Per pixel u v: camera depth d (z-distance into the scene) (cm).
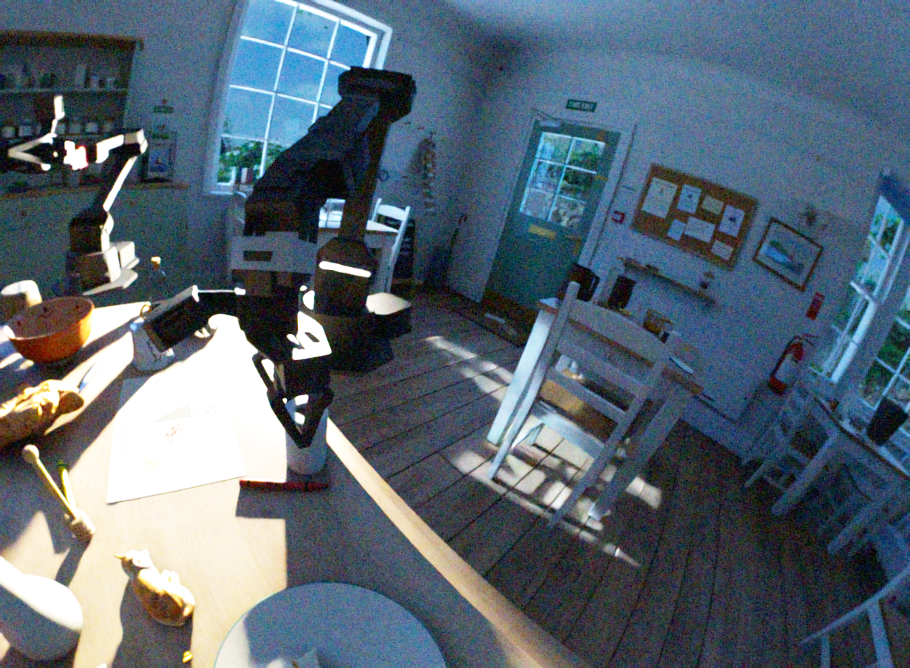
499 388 207.8
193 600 16.9
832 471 155.9
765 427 183.4
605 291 142.4
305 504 28.8
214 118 158.9
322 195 25.3
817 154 119.4
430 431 155.5
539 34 209.5
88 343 36.6
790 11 61.0
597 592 93.1
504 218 318.4
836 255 127.7
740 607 83.7
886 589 37.8
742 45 107.8
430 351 229.6
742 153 160.3
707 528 126.3
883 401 102.1
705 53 137.8
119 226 129.4
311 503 29.1
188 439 30.4
